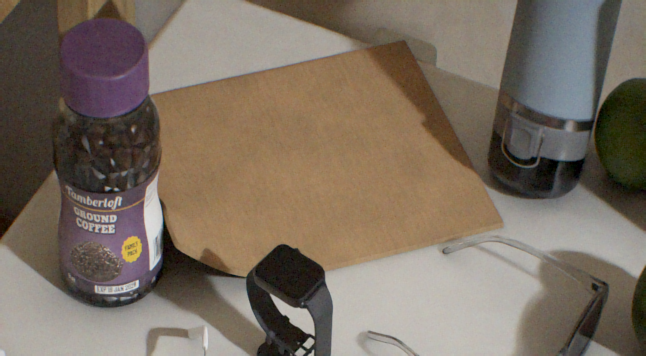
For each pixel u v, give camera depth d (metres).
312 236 1.515
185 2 1.722
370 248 1.507
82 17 1.831
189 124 1.601
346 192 1.550
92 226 1.422
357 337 1.449
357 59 1.665
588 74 1.512
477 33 1.769
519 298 1.482
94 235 1.426
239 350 1.436
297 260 1.384
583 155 1.547
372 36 1.822
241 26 1.699
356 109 1.620
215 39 1.686
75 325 1.449
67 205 1.429
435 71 1.665
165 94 1.626
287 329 1.413
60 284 1.477
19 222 1.524
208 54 1.671
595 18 1.496
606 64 1.528
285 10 1.853
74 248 1.437
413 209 1.539
